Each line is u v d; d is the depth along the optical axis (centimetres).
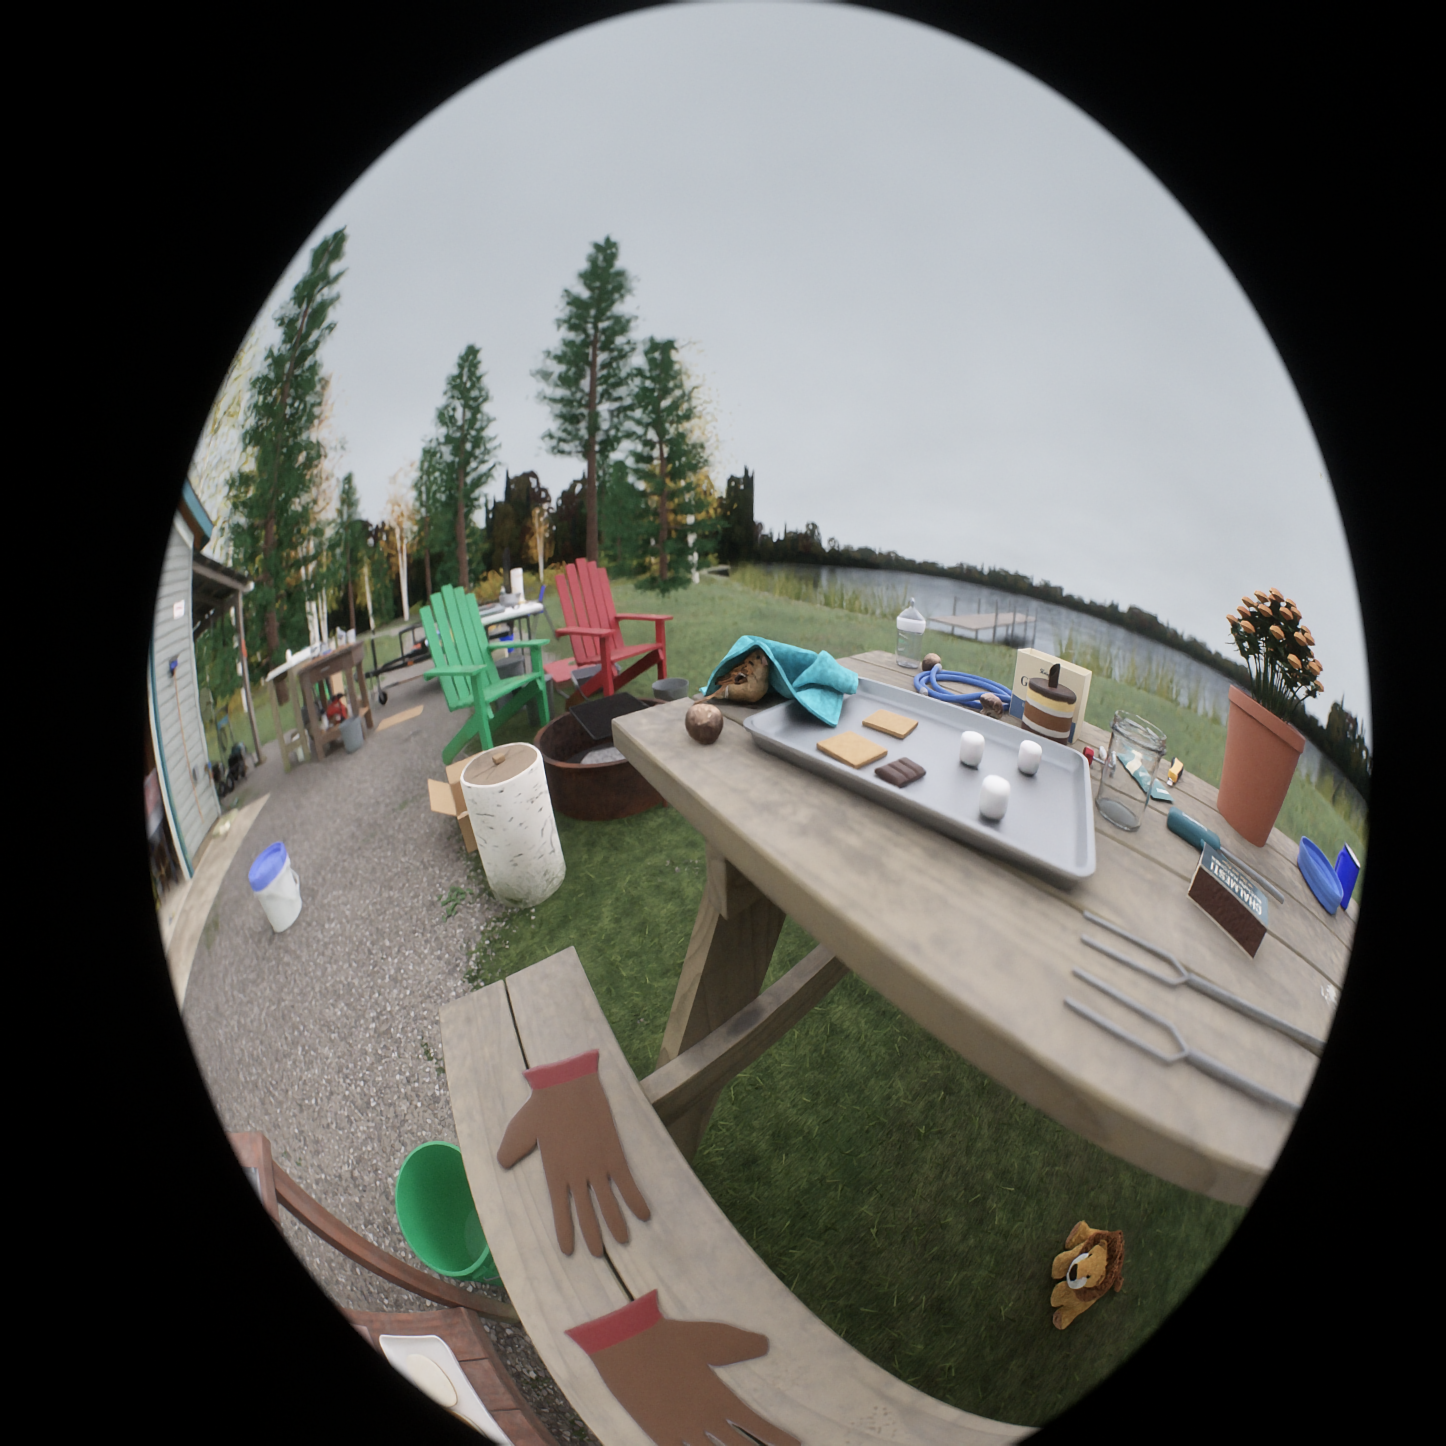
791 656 59.0
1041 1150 52.9
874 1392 9.2
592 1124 35.5
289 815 135.3
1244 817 23.4
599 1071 42.4
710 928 48.0
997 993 19.1
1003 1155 55.9
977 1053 18.4
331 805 157.2
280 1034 35.6
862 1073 82.1
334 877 108.8
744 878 42.6
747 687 57.9
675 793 42.7
